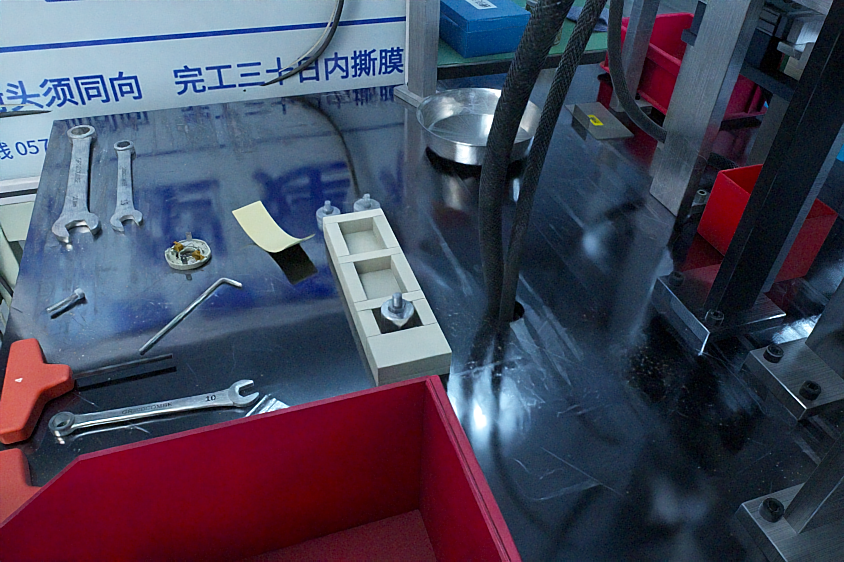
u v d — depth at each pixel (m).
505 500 0.413
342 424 0.326
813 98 0.408
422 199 0.681
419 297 0.525
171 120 0.801
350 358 0.503
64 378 0.461
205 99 0.866
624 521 0.404
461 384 0.487
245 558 0.376
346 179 0.707
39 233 0.615
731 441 0.454
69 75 0.795
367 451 0.348
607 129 0.815
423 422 0.346
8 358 0.474
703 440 0.454
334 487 0.359
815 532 0.388
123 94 0.829
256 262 0.591
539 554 0.386
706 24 0.581
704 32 0.585
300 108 0.838
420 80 0.837
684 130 0.634
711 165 0.756
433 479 0.348
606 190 0.706
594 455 0.441
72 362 0.491
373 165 0.732
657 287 0.573
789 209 0.473
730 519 0.408
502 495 0.416
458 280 0.580
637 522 0.404
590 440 0.451
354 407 0.321
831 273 0.605
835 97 0.414
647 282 0.586
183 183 0.690
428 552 0.382
